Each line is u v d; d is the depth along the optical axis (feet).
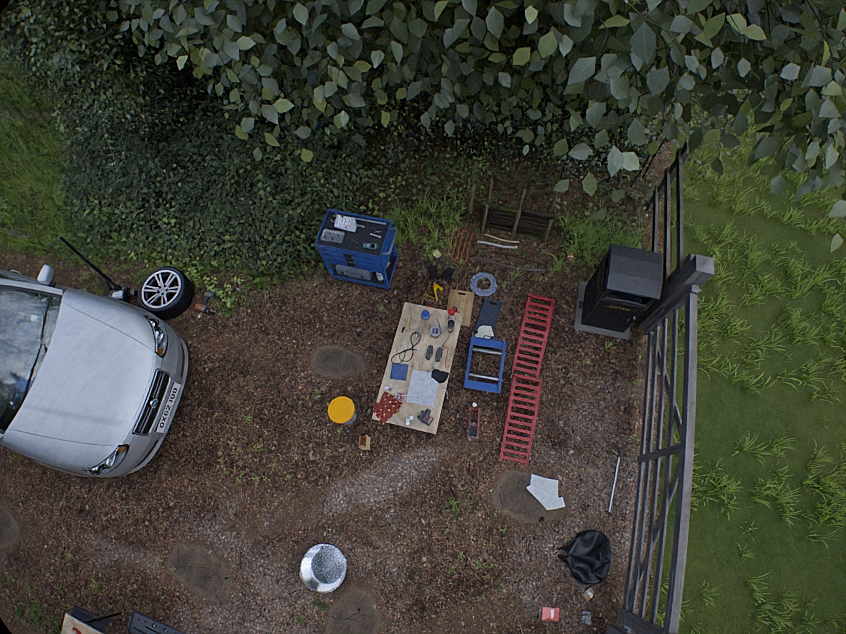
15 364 13.587
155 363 14.087
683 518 10.936
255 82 8.589
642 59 5.145
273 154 16.994
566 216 18.903
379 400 13.580
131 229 18.483
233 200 16.852
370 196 19.574
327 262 16.730
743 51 6.717
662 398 14.080
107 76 13.349
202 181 17.274
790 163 6.350
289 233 17.025
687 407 12.061
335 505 14.916
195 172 18.427
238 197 17.136
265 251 18.579
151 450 14.690
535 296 17.031
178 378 14.955
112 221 18.199
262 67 6.893
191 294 17.868
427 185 19.729
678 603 10.151
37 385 13.161
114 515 14.818
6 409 12.892
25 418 12.845
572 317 17.375
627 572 13.434
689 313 13.163
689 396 12.172
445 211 19.161
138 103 16.020
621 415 15.846
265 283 17.800
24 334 13.892
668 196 16.651
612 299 14.930
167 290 17.521
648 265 14.403
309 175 18.213
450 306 17.630
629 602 12.845
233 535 14.572
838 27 5.208
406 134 21.234
